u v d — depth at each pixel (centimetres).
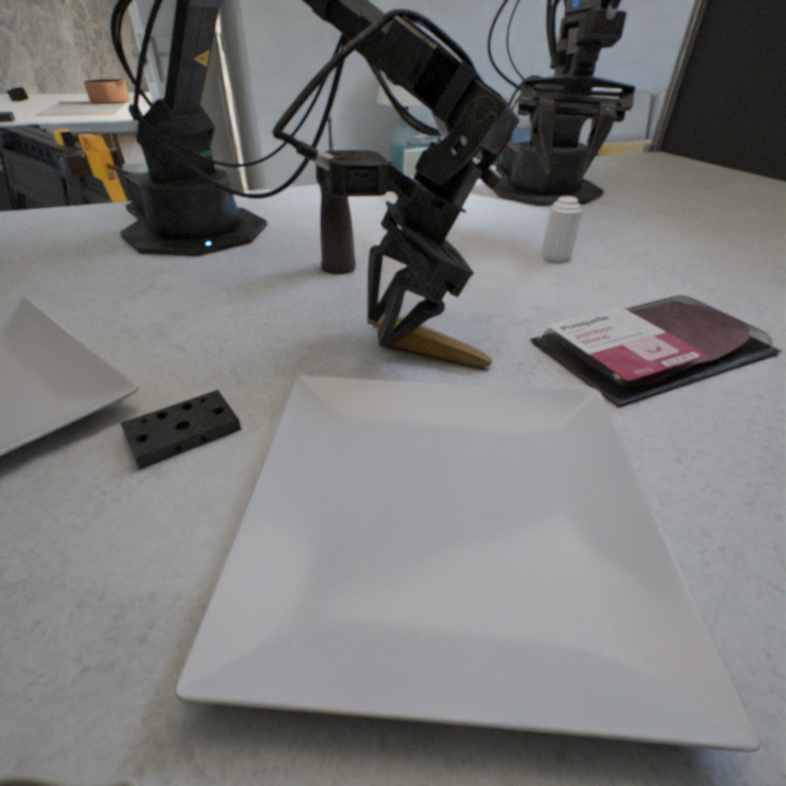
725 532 33.0
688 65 116.6
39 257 69.8
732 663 26.3
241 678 23.8
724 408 43.5
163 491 35.5
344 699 22.8
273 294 61.2
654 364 45.1
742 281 64.6
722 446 39.6
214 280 64.3
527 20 265.8
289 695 22.9
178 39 58.1
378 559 30.2
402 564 30.0
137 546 31.8
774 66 101.1
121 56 62.6
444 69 41.1
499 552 30.7
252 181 308.8
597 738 23.5
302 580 29.0
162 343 51.7
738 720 22.2
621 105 68.2
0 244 73.5
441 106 40.5
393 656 25.3
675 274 66.4
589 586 28.9
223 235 75.0
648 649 25.6
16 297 59.9
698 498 35.3
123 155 495.6
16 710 24.4
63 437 40.1
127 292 61.3
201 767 22.6
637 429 41.2
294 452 36.5
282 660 24.9
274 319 56.0
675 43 305.7
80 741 23.4
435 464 36.8
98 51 360.3
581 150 90.3
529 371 47.9
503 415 40.7
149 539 32.2
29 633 27.4
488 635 26.6
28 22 340.3
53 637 27.2
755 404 43.9
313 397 41.8
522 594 28.5
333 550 30.7
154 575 30.2
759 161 107.0
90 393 42.7
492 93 39.1
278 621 26.9
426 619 27.3
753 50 103.9
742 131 108.9
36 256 70.1
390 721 24.0
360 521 32.5
